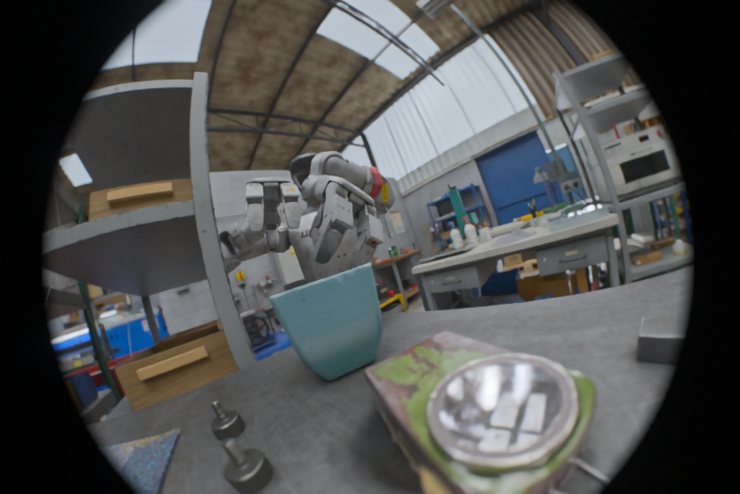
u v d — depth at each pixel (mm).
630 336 62
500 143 2982
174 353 271
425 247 4671
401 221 4576
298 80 2967
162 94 251
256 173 2588
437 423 56
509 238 972
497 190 3413
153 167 428
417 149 4279
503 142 2940
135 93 199
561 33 1426
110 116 191
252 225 265
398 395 85
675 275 57
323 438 97
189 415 133
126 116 227
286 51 2266
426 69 2808
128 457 53
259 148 4460
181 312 1701
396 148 4651
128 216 204
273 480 68
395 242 4272
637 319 66
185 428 112
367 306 167
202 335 511
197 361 296
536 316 145
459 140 3526
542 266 826
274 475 71
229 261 390
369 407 118
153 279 498
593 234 622
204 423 121
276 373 210
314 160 334
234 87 2504
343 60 2818
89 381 193
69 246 123
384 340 225
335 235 225
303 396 150
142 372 211
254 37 1784
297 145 5007
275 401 149
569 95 589
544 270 821
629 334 64
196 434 105
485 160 3418
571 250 709
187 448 87
